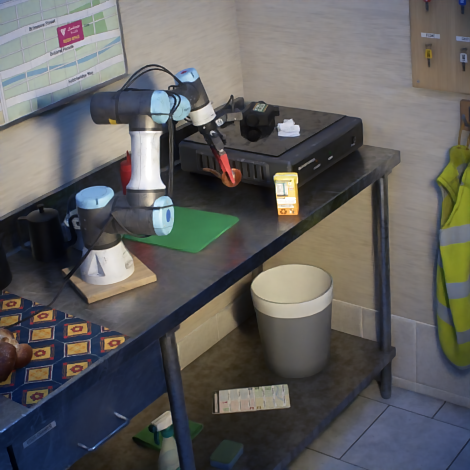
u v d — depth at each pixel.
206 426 2.780
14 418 1.718
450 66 2.573
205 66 2.911
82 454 1.896
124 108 2.049
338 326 3.252
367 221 2.998
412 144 2.775
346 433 2.992
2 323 2.053
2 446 1.690
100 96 2.074
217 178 2.708
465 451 2.835
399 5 2.608
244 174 2.592
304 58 2.891
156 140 2.065
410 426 2.986
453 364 2.863
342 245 3.103
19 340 1.979
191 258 2.259
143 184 2.054
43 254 2.304
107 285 2.136
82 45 2.449
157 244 2.340
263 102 2.831
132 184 2.064
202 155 2.662
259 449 2.655
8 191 2.366
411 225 2.896
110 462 2.660
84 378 1.842
